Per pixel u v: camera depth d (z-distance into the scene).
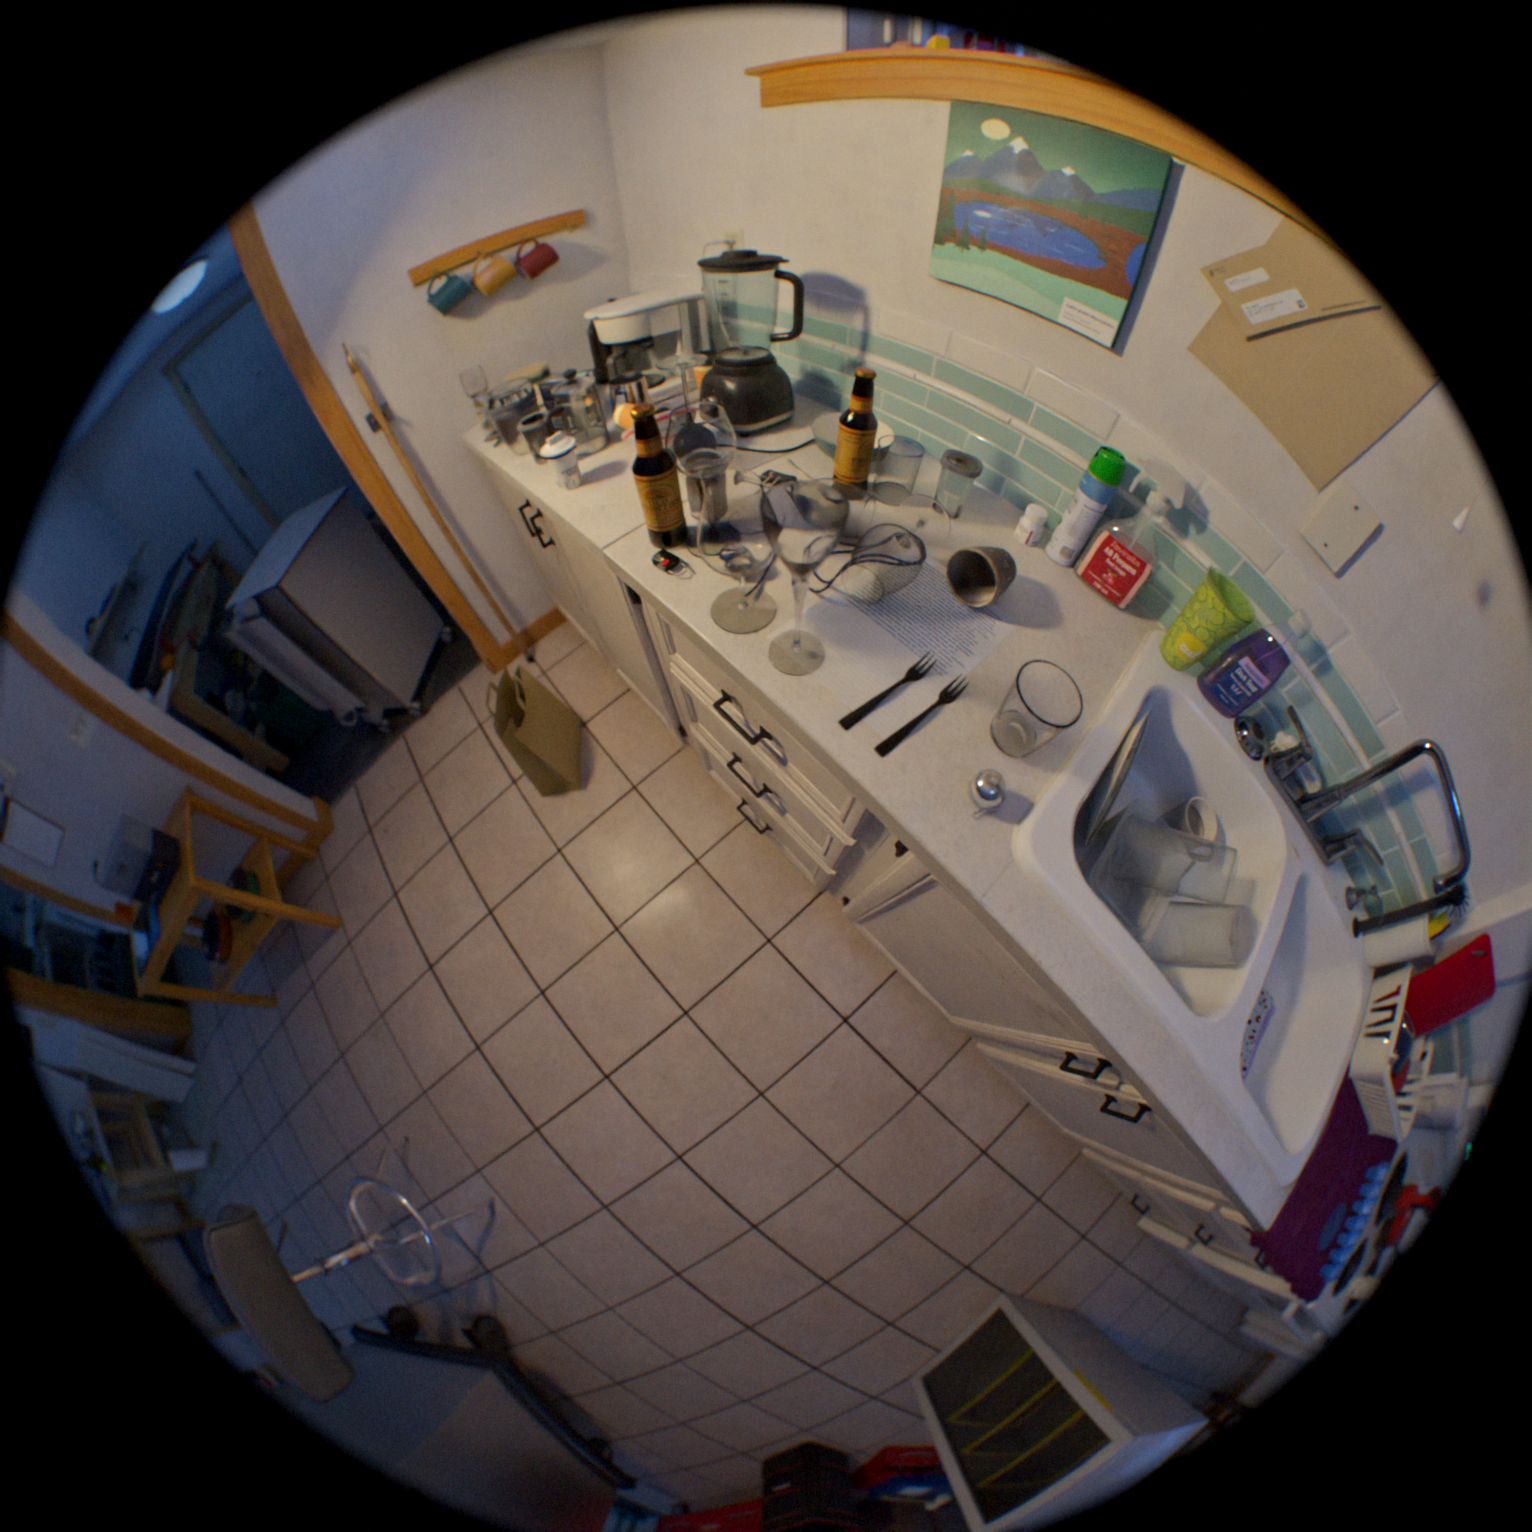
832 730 0.542
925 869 0.594
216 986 0.880
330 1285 0.646
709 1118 1.139
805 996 1.268
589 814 1.467
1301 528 0.299
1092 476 0.494
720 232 0.558
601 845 1.430
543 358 0.886
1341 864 0.432
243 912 0.947
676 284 0.752
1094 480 0.495
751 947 1.320
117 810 0.498
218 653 1.626
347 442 0.662
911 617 0.603
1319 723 0.416
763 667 0.574
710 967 1.300
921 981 1.081
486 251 0.491
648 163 0.407
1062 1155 1.036
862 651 0.582
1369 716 0.318
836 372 0.744
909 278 0.470
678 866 1.407
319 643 1.099
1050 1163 1.030
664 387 0.839
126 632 0.726
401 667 1.458
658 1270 0.935
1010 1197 0.999
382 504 0.874
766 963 1.303
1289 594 0.370
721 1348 0.805
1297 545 0.320
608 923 1.344
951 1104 1.136
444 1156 1.034
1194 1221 0.532
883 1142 1.103
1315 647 0.370
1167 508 0.443
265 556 0.879
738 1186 1.059
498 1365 0.536
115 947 0.720
